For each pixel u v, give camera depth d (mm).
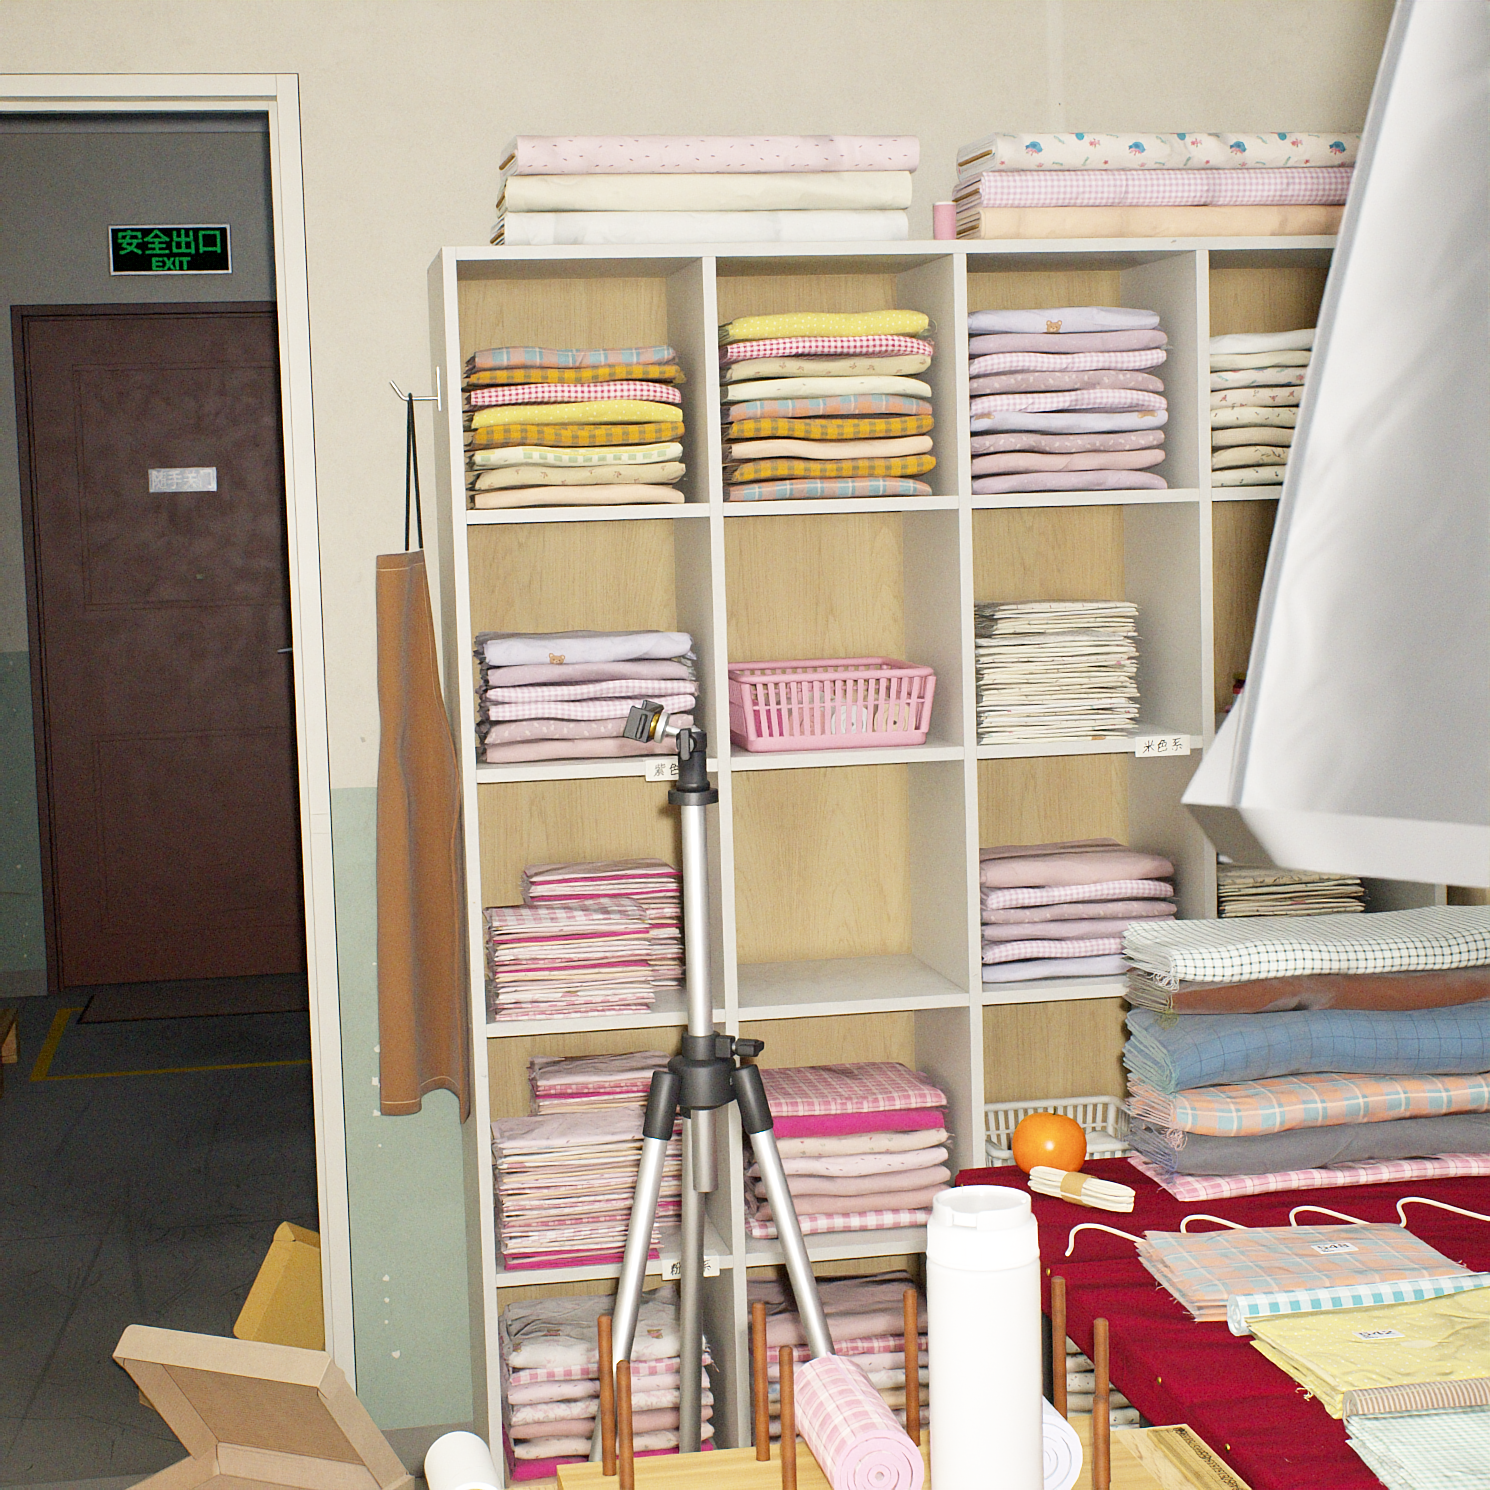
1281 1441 1932
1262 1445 1925
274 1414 3867
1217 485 3764
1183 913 3844
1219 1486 1844
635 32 3849
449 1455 1836
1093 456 3720
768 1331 3767
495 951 3633
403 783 3617
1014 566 4007
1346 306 744
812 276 3913
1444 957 2601
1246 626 4082
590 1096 3793
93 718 8069
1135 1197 2599
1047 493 3659
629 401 3599
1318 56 4037
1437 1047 2611
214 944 8194
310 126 3779
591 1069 3838
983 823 4034
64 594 8021
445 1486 1792
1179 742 3721
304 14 3763
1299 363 3764
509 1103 3940
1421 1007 2608
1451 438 735
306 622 3835
